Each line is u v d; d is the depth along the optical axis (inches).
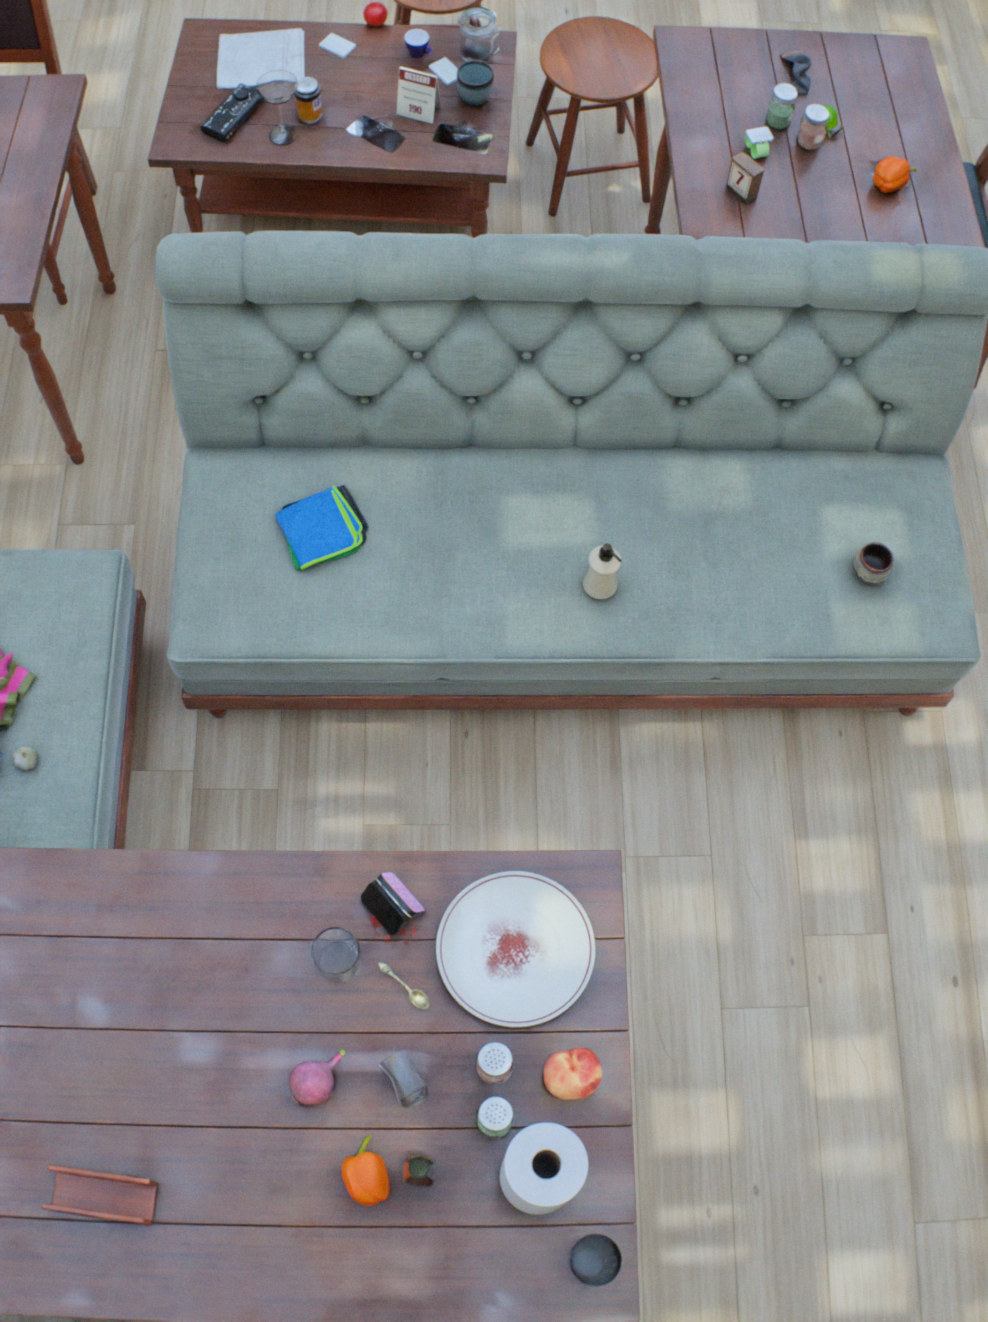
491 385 123.29
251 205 154.29
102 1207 89.03
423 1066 94.08
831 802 133.89
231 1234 89.05
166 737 134.61
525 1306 87.77
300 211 154.08
